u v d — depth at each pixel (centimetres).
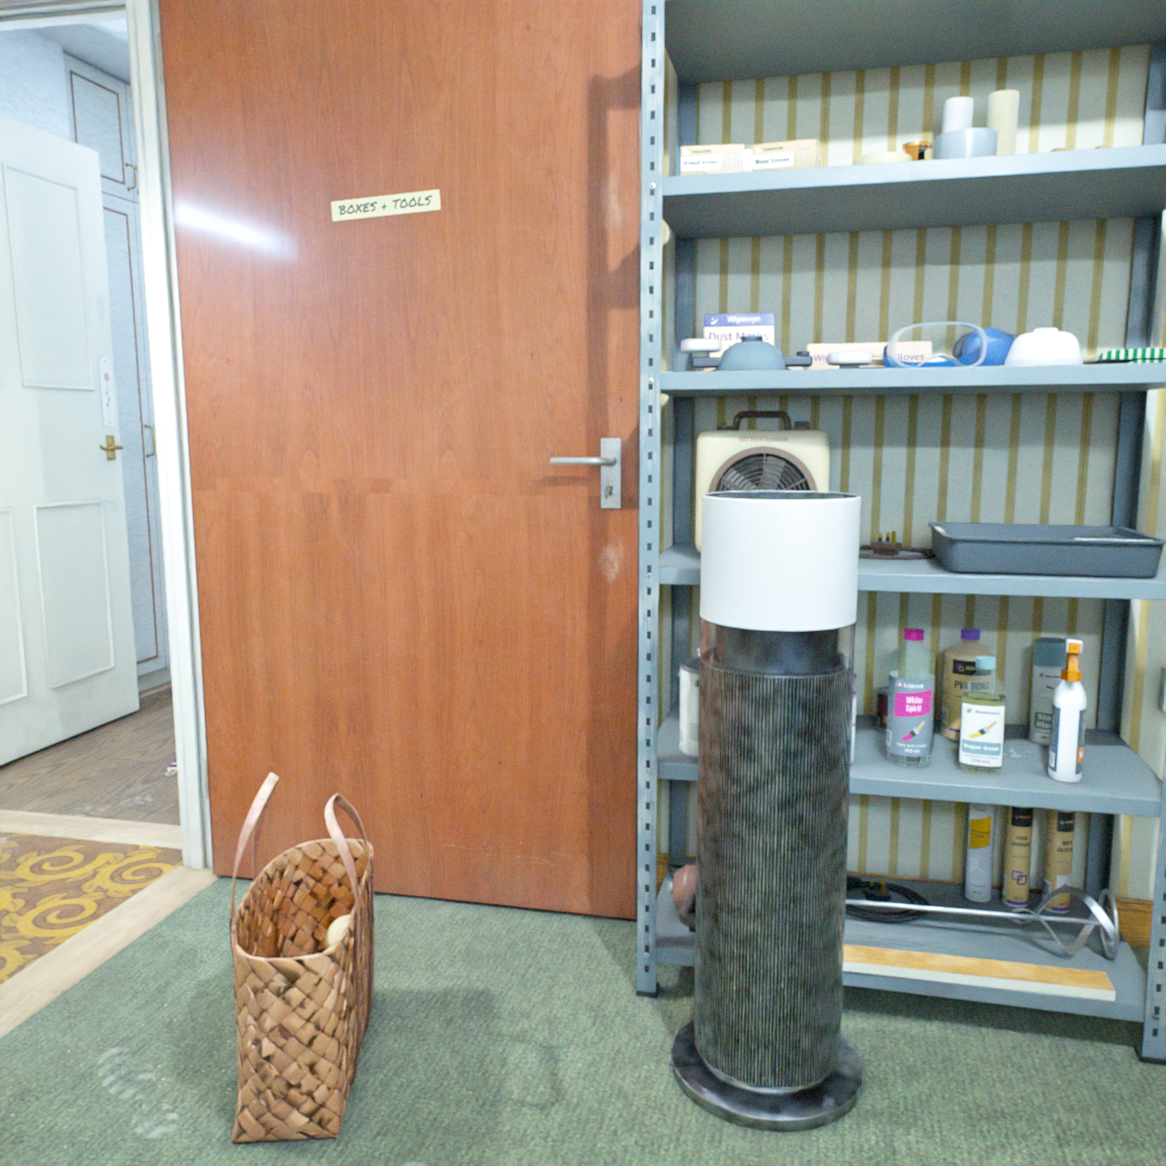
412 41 206.7
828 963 160.6
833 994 162.5
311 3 210.3
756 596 150.2
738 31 181.3
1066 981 178.5
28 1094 167.8
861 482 214.4
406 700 228.4
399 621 226.0
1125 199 178.7
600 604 214.8
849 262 208.7
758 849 155.6
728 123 210.2
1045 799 173.1
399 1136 157.0
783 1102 161.3
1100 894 194.0
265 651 234.8
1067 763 176.3
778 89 207.1
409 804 232.0
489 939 216.9
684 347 183.4
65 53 367.0
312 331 220.7
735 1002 160.9
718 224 197.5
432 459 218.7
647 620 184.1
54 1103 165.5
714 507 153.8
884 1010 190.4
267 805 175.9
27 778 318.9
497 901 230.5
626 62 197.8
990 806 209.1
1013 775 180.8
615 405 208.0
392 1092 167.3
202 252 223.9
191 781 248.2
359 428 221.5
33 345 336.4
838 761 156.1
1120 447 200.3
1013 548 169.9
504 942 215.6
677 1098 165.5
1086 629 208.6
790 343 213.6
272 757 238.4
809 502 147.1
